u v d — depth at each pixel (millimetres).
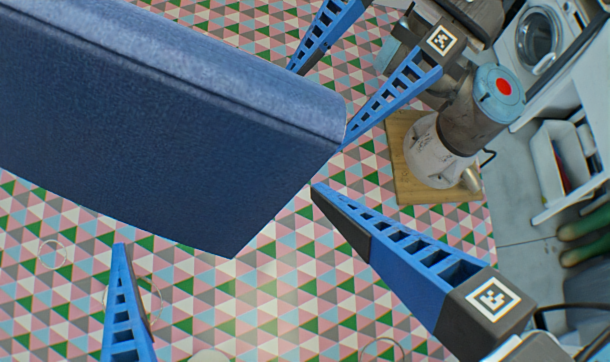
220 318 495
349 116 698
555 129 1792
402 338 501
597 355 158
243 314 502
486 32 197
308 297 526
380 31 821
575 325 1255
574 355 197
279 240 567
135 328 101
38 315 449
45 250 502
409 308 116
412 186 631
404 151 661
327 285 538
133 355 94
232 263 540
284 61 742
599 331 1279
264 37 766
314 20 245
